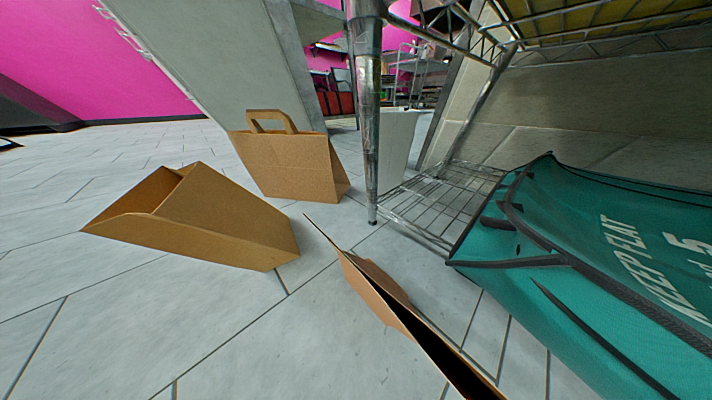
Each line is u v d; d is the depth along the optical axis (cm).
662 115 24.1
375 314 23.6
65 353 20.2
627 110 25.8
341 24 93.5
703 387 6.3
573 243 16.6
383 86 208.7
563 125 31.6
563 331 8.7
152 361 19.5
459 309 24.0
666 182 27.7
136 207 14.8
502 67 29.8
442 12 13.2
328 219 42.1
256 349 20.4
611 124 27.7
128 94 198.3
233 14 61.1
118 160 84.6
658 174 27.7
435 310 23.9
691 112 22.6
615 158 29.7
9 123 138.9
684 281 15.8
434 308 24.2
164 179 19.8
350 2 8.7
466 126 41.1
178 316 23.6
